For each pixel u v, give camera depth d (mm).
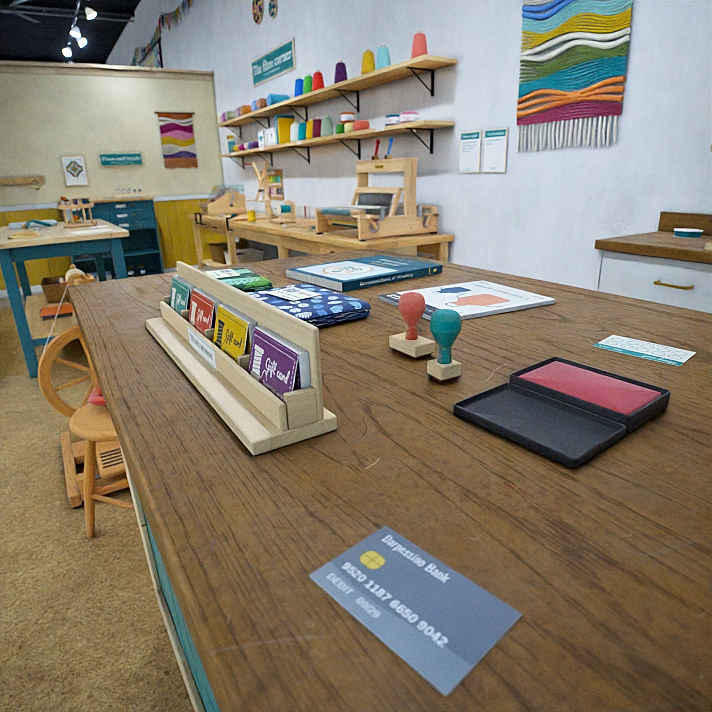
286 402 352
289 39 4229
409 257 1168
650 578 232
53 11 8356
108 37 10128
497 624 211
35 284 5561
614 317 652
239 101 5430
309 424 368
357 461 340
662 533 261
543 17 2208
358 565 247
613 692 180
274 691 186
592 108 2121
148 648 1257
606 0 1979
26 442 2308
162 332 603
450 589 231
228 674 193
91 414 1511
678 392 427
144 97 5625
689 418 382
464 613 217
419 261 1014
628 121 2024
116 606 1388
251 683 189
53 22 8928
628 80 1984
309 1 3841
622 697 178
